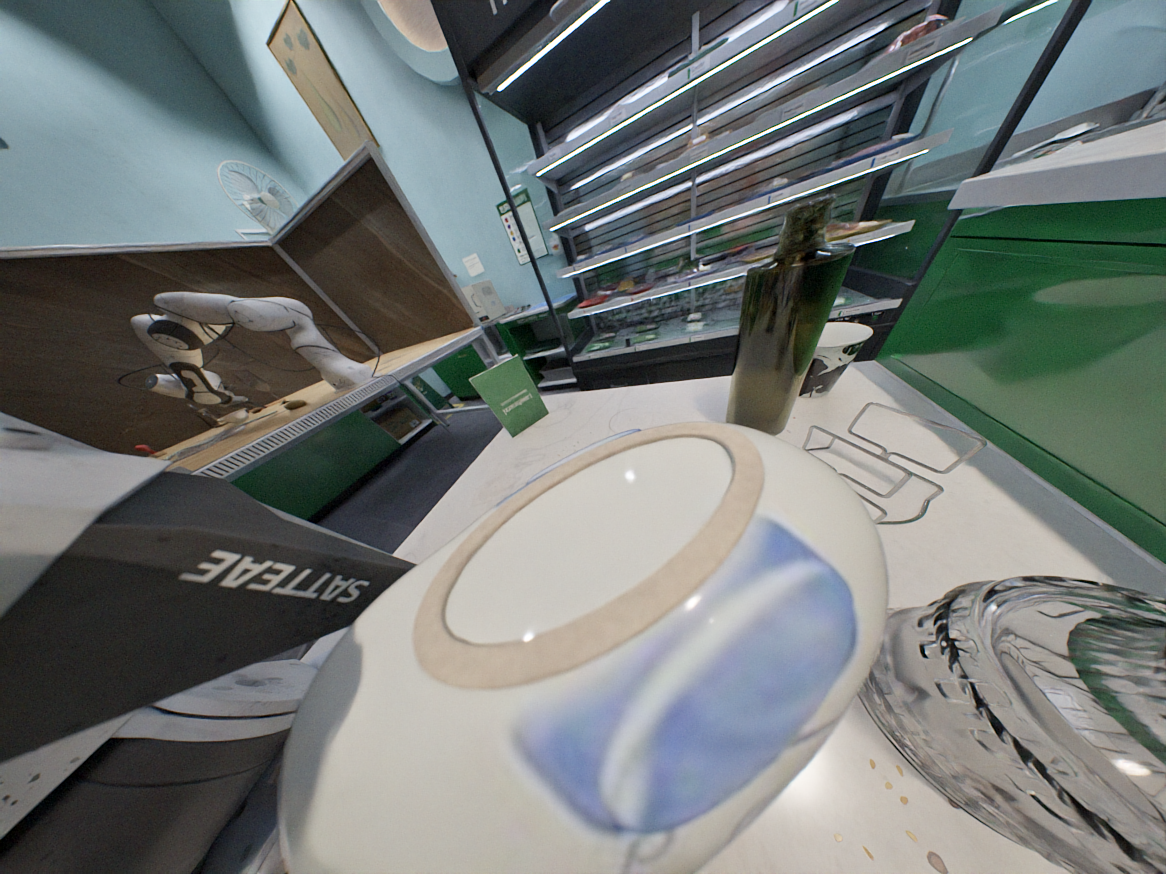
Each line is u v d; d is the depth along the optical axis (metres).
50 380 0.981
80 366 1.031
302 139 1.816
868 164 0.933
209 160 1.678
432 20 1.271
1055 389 0.172
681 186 1.377
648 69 1.132
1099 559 0.143
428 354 1.216
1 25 1.168
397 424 2.409
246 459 0.701
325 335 1.749
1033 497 0.174
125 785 0.071
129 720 0.076
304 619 0.052
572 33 0.897
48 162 1.250
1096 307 0.154
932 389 0.257
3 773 0.064
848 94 0.871
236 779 0.085
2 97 1.167
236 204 1.659
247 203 1.729
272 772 0.112
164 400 1.196
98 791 0.070
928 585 0.155
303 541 0.053
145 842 0.070
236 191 1.778
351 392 0.938
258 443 0.721
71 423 1.012
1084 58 0.936
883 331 1.149
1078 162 0.155
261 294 1.485
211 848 0.098
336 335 1.805
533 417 0.473
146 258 1.166
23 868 0.061
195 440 1.134
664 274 1.711
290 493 1.677
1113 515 0.150
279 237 1.464
